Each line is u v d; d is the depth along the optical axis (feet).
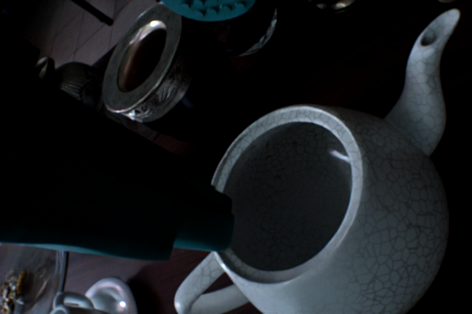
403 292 0.550
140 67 1.088
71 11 11.569
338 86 0.946
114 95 0.972
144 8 8.060
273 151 0.860
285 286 0.540
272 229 0.873
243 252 0.820
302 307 0.559
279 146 0.856
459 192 0.687
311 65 1.029
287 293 0.547
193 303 0.739
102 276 1.323
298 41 1.094
